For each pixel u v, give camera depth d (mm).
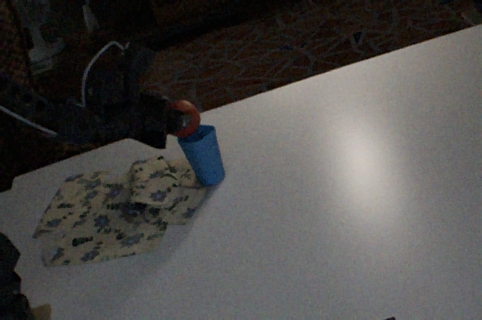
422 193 1587
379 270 1431
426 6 4550
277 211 1645
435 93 1893
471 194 1550
